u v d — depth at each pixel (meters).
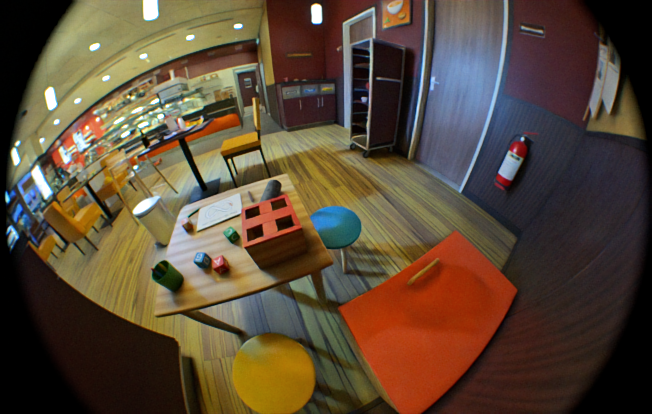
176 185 1.822
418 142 1.868
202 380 0.379
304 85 2.680
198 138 3.541
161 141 0.919
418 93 1.474
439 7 0.775
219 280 0.376
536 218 0.681
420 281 0.469
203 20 1.678
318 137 2.775
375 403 0.342
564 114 0.338
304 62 2.790
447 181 1.597
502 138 0.866
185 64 3.506
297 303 0.762
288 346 0.395
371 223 1.189
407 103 1.672
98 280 0.566
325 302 0.744
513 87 0.619
